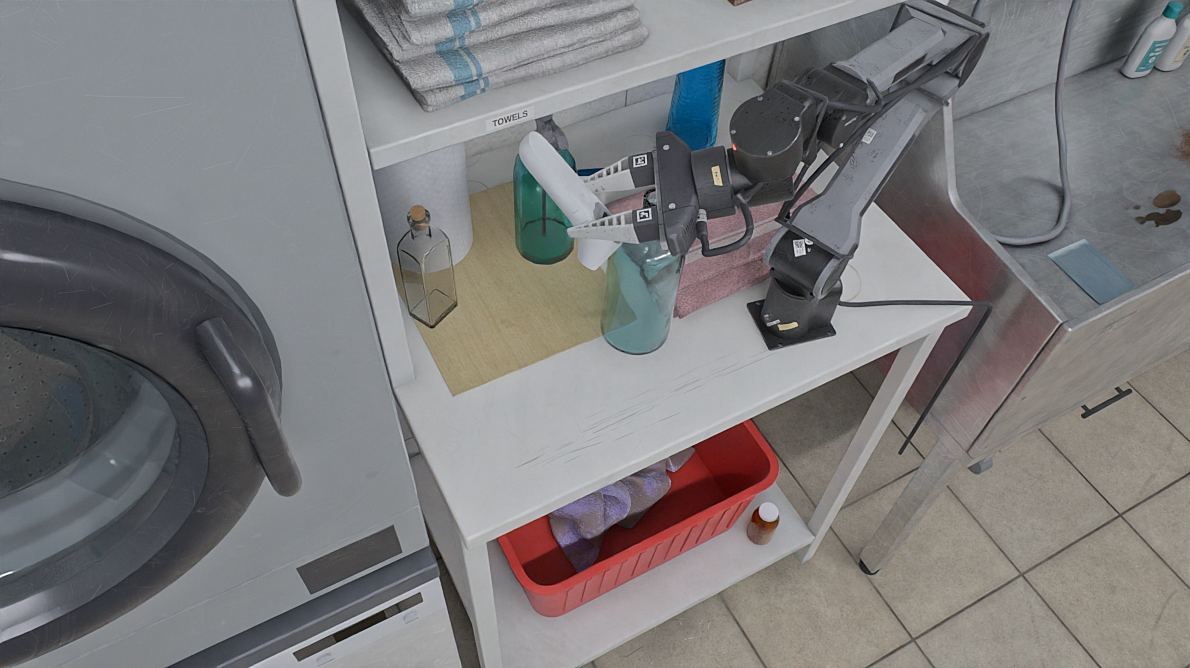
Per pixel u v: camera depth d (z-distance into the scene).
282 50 0.466
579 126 1.401
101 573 0.667
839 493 1.669
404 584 0.975
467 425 1.071
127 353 0.508
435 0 0.757
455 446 1.053
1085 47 1.976
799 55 1.454
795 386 1.122
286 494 0.600
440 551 1.773
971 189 1.809
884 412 1.444
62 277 0.450
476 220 1.270
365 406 0.728
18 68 0.409
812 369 1.137
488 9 0.795
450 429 1.067
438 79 0.813
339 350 0.662
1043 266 1.690
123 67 0.432
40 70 0.415
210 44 0.445
